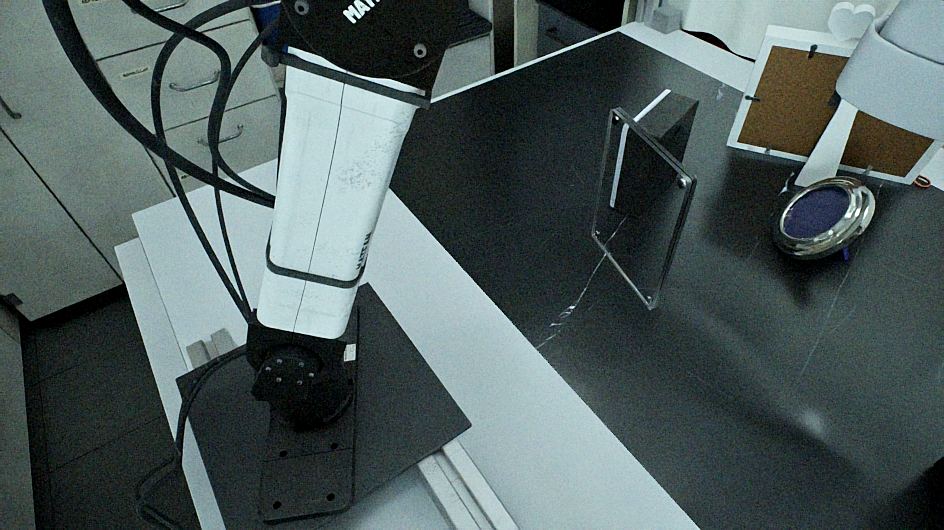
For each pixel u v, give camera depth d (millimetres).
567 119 848
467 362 555
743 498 455
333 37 197
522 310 597
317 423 453
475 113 868
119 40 1243
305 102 235
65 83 1235
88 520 1241
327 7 190
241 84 1452
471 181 752
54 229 1408
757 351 552
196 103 1418
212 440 457
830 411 506
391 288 626
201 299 623
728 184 730
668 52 986
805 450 481
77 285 1530
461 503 422
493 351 563
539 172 760
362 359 507
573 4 1926
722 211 695
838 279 613
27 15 1129
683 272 627
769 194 714
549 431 502
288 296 331
